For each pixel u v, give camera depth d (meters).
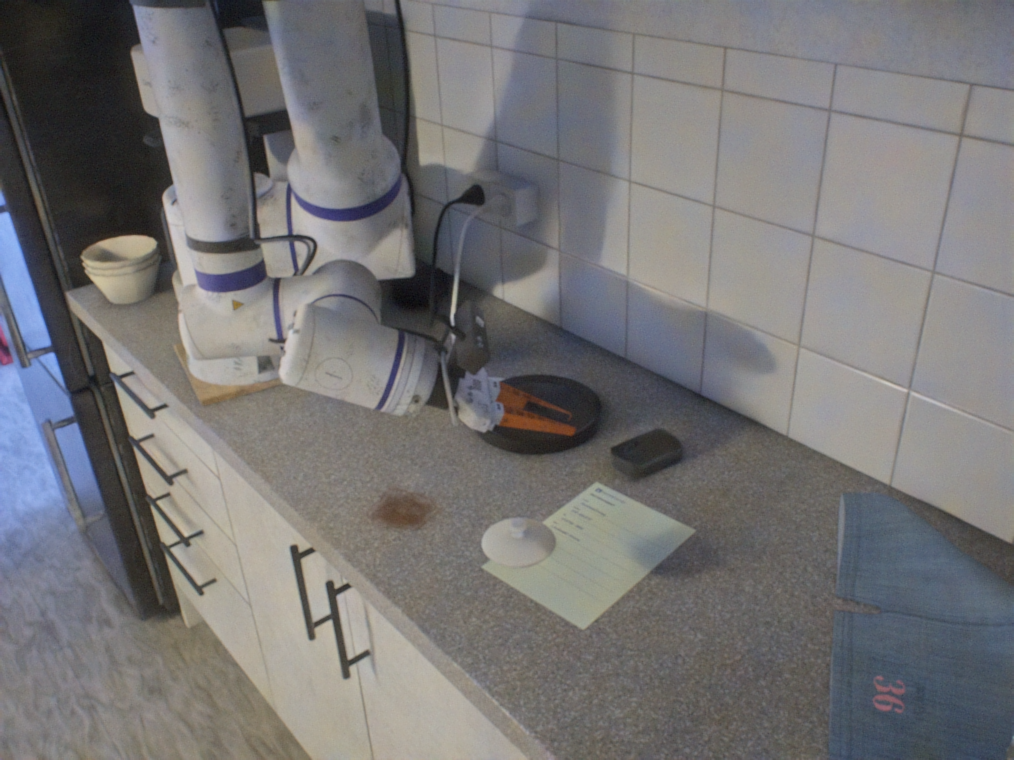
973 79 0.914
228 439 1.319
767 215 1.157
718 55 1.130
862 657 0.918
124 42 1.724
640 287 1.382
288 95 1.176
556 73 1.361
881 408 1.125
